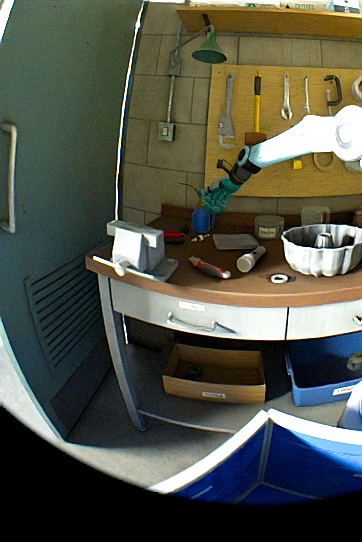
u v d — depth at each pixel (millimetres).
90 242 757
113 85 1095
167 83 1264
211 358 656
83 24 793
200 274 529
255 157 754
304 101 1215
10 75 427
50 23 592
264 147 738
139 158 1148
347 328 425
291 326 437
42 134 563
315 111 1201
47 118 593
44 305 360
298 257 546
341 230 710
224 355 667
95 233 813
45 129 580
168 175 1128
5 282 250
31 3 489
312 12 1132
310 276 537
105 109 1014
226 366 643
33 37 516
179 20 1370
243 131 1174
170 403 362
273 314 450
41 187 524
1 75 392
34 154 514
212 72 1259
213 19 1221
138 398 337
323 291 450
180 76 1275
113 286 456
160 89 1254
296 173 1115
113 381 451
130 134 1183
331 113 1161
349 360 636
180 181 1120
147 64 1295
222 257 663
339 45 1324
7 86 416
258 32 1338
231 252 712
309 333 427
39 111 554
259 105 1211
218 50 911
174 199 1093
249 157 781
